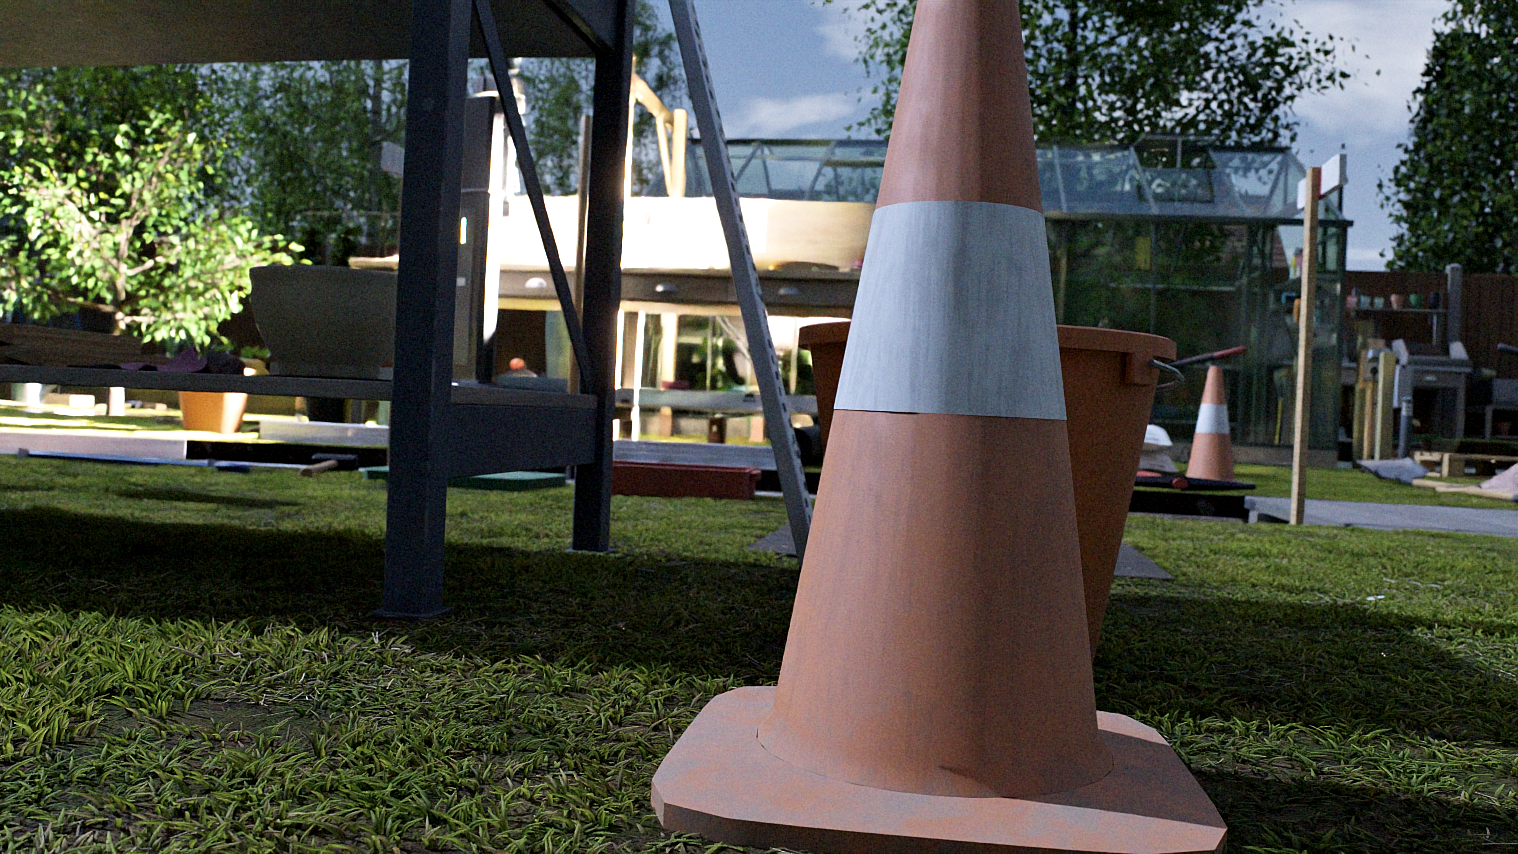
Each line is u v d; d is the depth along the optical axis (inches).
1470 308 432.78
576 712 30.07
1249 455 319.95
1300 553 77.08
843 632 24.01
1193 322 340.03
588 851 20.26
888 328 24.62
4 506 67.59
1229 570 64.08
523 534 66.40
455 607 43.82
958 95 24.76
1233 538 85.21
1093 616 37.72
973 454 23.63
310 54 63.83
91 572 47.58
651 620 41.77
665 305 231.94
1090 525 36.45
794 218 246.73
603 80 61.52
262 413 341.03
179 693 29.04
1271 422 437.16
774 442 57.78
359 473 113.66
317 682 30.63
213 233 268.36
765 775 23.45
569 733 27.73
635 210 252.45
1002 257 24.31
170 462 107.76
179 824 20.36
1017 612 23.37
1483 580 66.41
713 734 26.53
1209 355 215.05
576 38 59.23
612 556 60.27
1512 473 206.03
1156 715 32.52
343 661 33.25
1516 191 517.04
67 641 32.92
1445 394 433.25
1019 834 21.02
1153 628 46.91
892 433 24.12
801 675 24.79
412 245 41.48
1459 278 432.47
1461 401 407.90
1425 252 530.75
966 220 24.31
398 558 41.55
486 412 47.25
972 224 24.30
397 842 20.30
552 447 55.02
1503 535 103.94
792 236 246.80
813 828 21.10
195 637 33.90
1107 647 40.53
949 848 20.77
